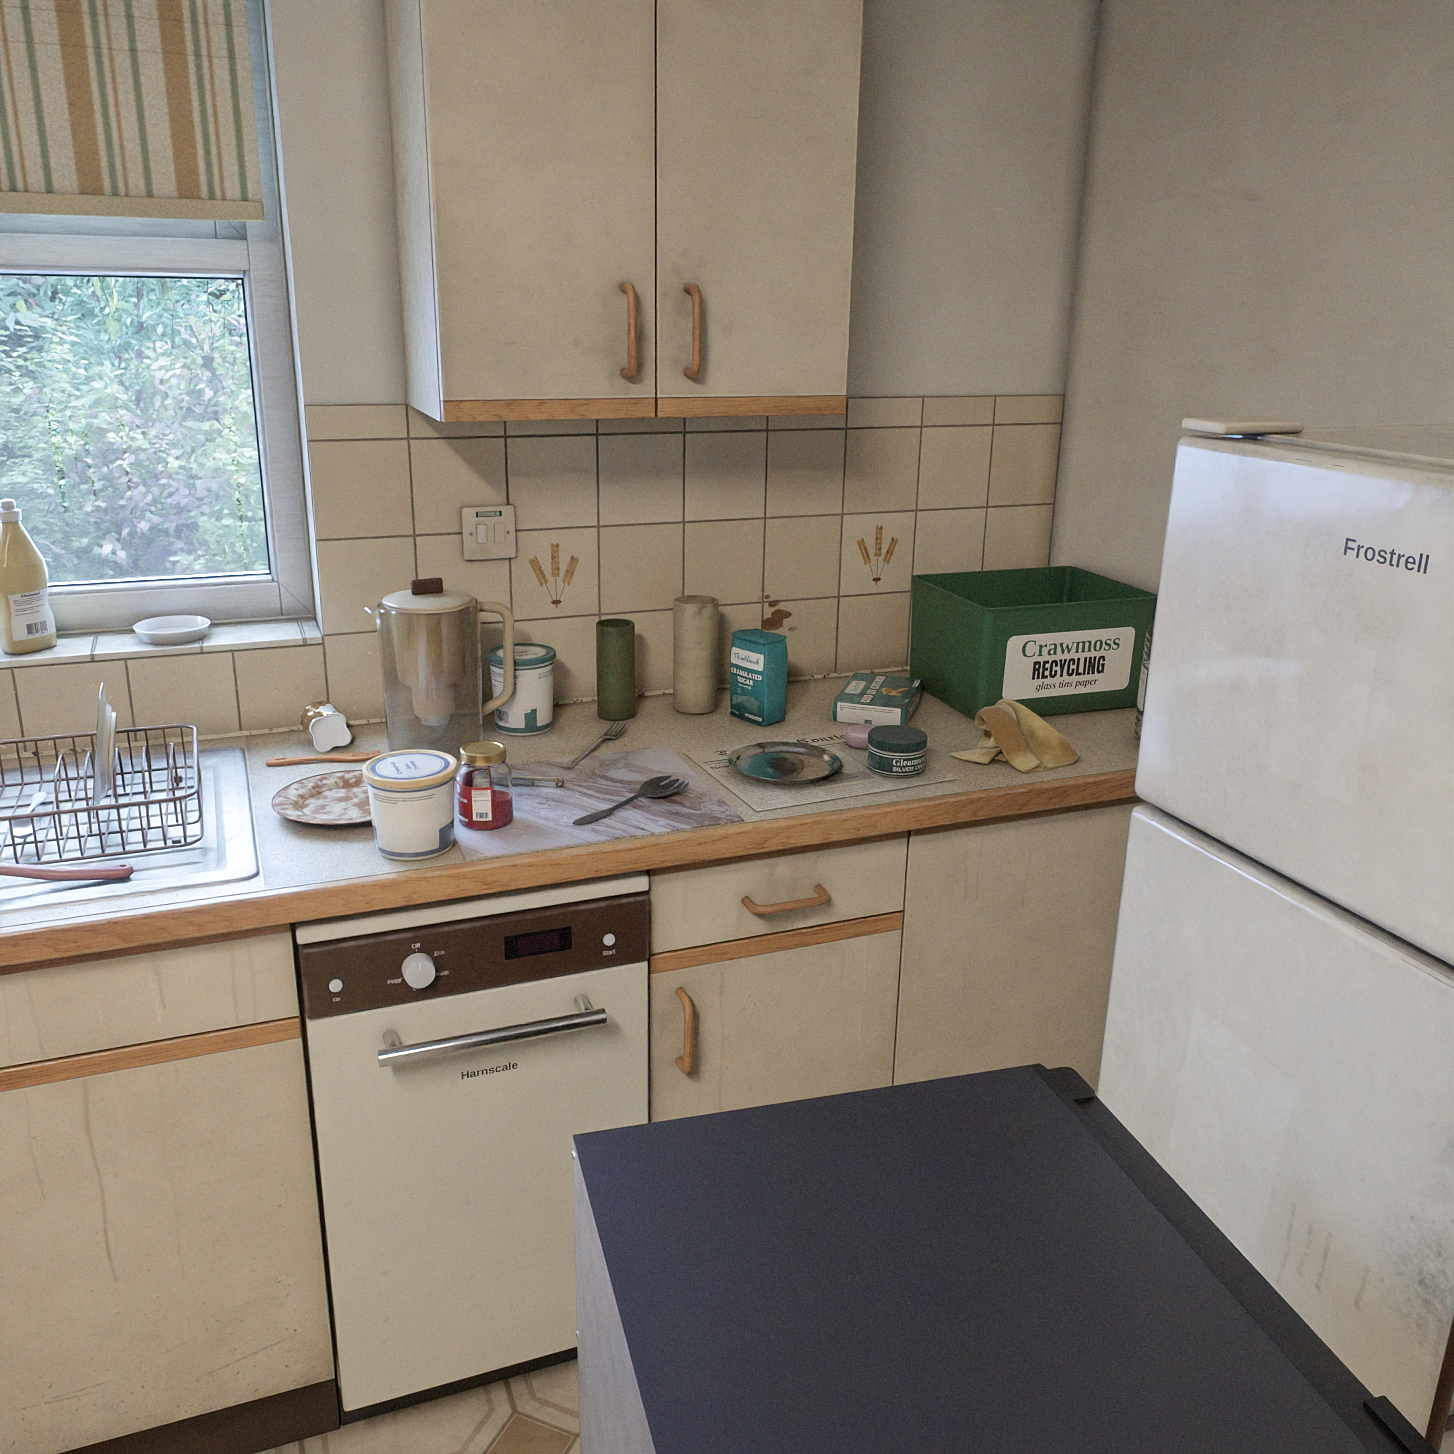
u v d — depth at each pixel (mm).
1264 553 1174
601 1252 1025
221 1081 1601
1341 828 1123
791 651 2374
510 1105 1743
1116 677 2234
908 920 1929
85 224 1907
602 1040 1767
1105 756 2026
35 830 1553
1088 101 2280
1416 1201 1088
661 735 2087
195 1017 1565
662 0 1667
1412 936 1065
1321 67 1821
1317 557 1118
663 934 1777
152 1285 1648
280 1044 1616
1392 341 1758
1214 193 2032
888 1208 1071
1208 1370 914
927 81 2161
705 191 1759
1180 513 1270
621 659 2119
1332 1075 1160
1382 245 1757
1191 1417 876
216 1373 1719
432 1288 1783
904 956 1946
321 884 1545
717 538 2254
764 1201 1077
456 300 1681
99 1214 1593
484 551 2098
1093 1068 2168
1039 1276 1000
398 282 1947
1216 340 2060
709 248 1784
